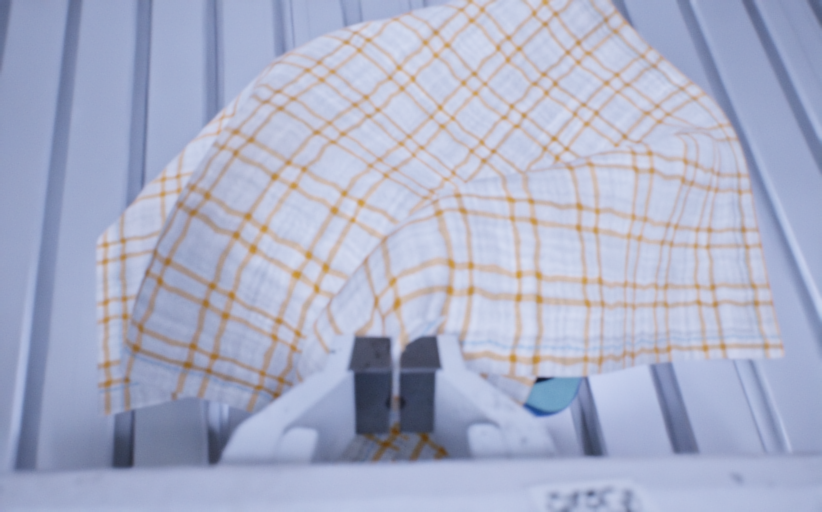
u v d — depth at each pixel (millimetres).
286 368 139
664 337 156
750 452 151
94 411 151
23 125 183
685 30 204
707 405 155
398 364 89
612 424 152
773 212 180
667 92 192
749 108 192
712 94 193
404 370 82
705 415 154
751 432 152
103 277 163
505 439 62
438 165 168
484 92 187
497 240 117
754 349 160
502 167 178
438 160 170
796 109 198
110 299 161
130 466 156
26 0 202
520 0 188
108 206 173
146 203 171
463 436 77
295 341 132
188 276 130
